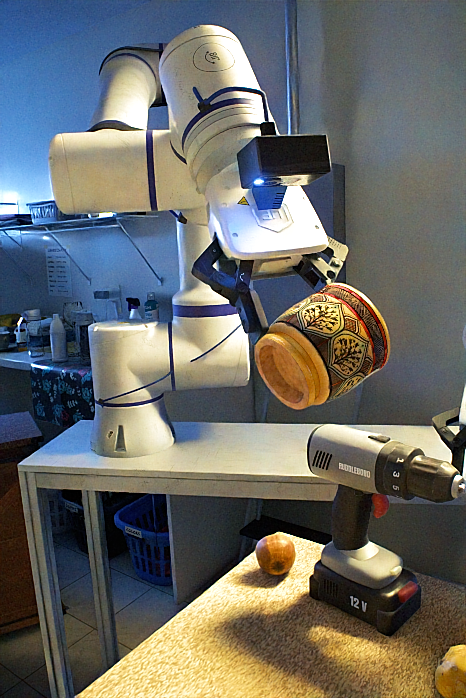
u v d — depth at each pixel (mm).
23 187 3113
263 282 2159
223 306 1177
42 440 1827
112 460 1177
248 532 2155
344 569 652
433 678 548
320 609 667
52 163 638
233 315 1198
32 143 2998
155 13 2352
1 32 2592
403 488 584
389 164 1887
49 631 1257
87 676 1729
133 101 835
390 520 2128
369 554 654
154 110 2452
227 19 2152
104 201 667
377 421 2088
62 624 1275
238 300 486
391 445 610
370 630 625
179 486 1116
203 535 2177
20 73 2958
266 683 554
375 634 618
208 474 1097
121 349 1164
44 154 2953
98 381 1198
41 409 2271
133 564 2280
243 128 517
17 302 3347
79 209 677
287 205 514
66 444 1287
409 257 1905
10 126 3089
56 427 2945
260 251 483
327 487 1060
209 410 2147
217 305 1171
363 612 635
